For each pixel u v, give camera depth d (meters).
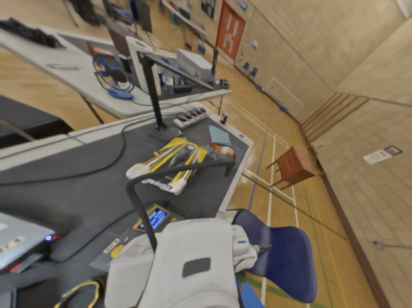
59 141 0.338
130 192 0.081
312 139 5.689
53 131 0.549
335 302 1.339
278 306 0.994
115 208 0.320
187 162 0.430
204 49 4.882
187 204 0.430
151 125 0.545
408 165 2.268
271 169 2.345
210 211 0.463
